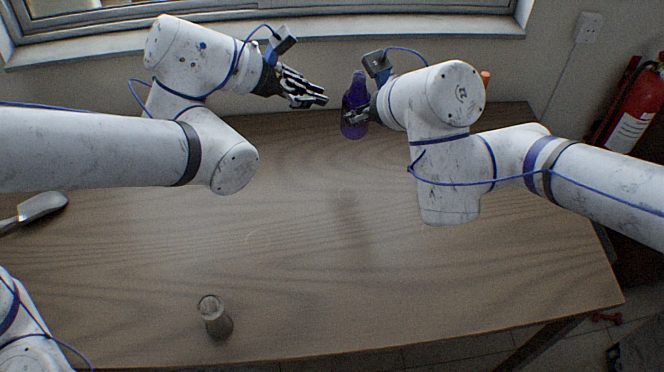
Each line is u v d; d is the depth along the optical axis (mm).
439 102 638
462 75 647
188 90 767
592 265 1029
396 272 1013
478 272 1017
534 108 1436
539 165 644
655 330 1314
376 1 1162
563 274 1015
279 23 1142
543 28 1181
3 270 731
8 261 984
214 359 880
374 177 1177
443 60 1244
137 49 1069
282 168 1186
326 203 1123
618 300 970
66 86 1142
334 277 1002
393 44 1185
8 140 427
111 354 870
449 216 703
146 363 865
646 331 1365
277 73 846
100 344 882
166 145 617
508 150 711
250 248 1040
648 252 1580
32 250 1007
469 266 1026
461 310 959
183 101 771
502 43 1214
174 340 899
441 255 1042
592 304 965
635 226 477
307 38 1114
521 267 1026
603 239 1810
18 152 437
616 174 511
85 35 1111
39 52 1069
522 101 1386
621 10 1140
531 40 1213
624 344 1486
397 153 1230
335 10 1167
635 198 473
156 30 722
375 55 828
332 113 1316
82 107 1208
